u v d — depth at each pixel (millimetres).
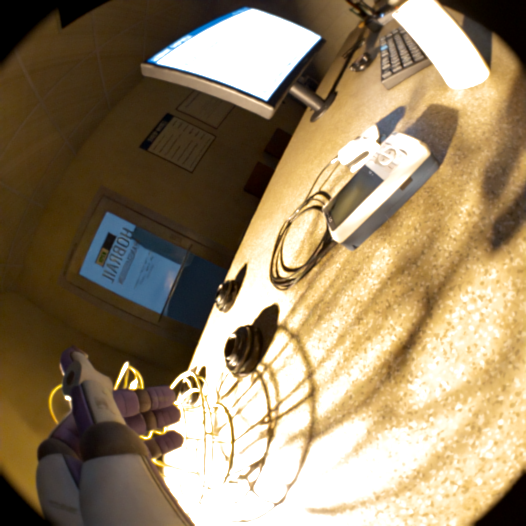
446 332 89
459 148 109
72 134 1188
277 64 338
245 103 330
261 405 205
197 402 367
